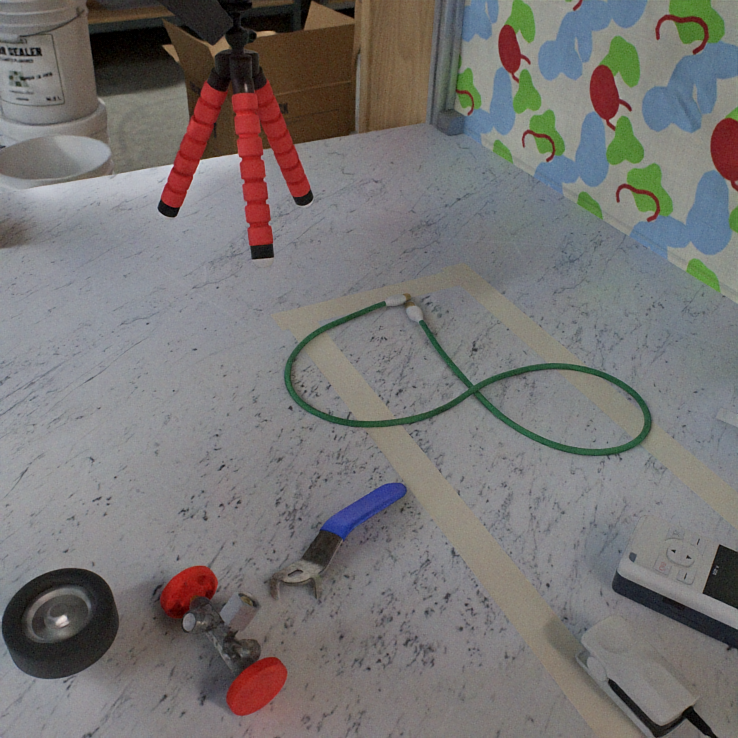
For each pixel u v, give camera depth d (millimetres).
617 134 887
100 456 601
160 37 4233
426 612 499
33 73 2126
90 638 429
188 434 624
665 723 423
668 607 495
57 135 2192
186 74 2792
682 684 436
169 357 702
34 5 2026
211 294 787
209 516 557
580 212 957
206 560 527
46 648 421
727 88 748
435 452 616
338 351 717
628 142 876
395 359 710
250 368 693
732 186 772
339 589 511
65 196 950
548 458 614
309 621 492
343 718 442
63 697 447
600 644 458
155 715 441
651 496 585
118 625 457
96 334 727
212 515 558
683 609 489
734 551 507
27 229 882
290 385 667
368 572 523
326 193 978
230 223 908
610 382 693
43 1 2026
